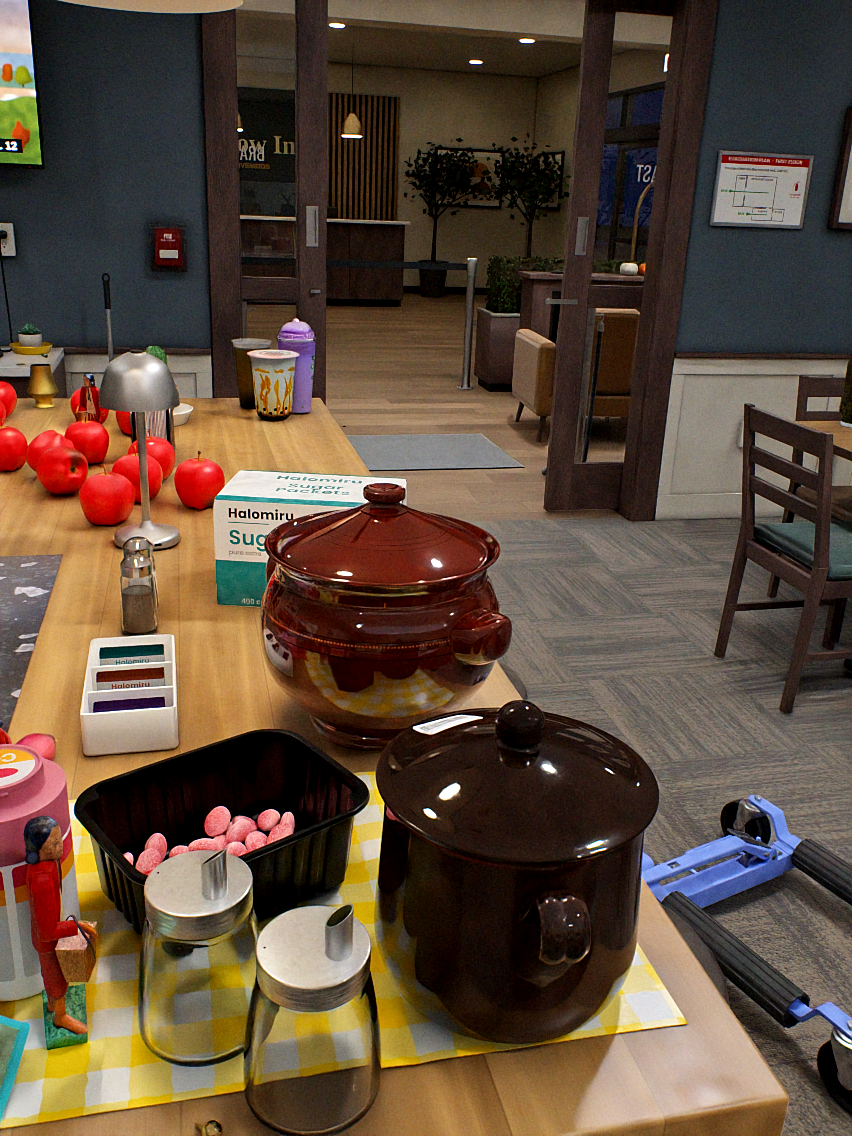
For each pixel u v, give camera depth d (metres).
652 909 0.761
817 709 3.087
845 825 2.506
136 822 0.771
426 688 0.893
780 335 4.701
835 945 2.093
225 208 3.953
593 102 4.297
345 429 6.478
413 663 0.880
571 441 4.816
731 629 3.648
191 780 0.799
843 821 2.523
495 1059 0.622
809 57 4.283
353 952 0.549
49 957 0.598
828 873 2.148
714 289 4.548
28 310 3.939
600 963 0.613
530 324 7.518
